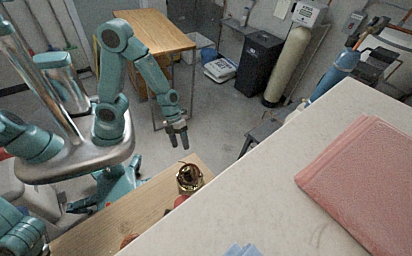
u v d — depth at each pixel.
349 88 0.264
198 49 3.148
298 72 2.393
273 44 2.224
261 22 2.509
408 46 1.204
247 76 2.583
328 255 0.124
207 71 3.004
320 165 0.162
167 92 0.724
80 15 2.415
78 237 0.700
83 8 2.390
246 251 0.115
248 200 0.144
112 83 0.694
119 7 2.641
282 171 0.164
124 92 2.606
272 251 0.122
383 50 1.117
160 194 0.833
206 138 2.180
